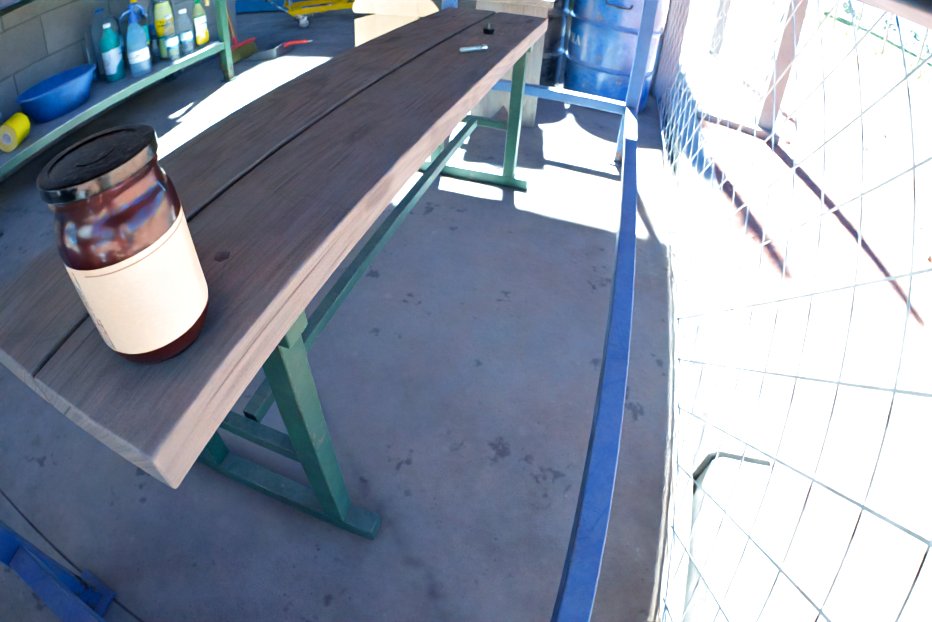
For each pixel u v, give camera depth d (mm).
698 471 687
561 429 760
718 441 655
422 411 775
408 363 848
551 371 849
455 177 1345
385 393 797
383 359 851
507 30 970
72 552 510
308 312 926
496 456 720
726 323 847
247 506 625
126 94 1500
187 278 249
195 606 502
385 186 444
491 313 950
